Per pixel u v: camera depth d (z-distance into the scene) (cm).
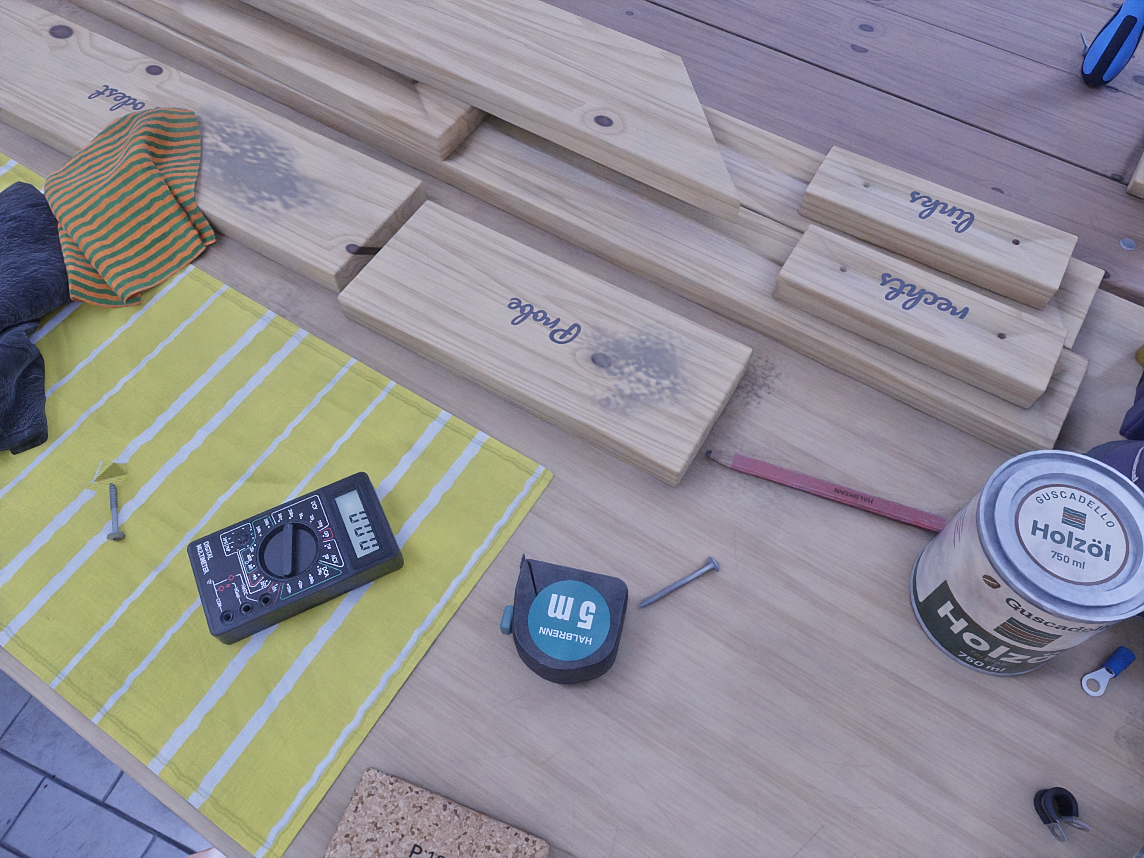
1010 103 84.3
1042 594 44.7
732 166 72.4
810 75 86.6
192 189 70.7
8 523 59.3
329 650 54.8
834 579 57.0
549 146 73.8
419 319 64.6
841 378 65.0
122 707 53.2
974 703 53.0
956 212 66.0
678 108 68.1
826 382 64.8
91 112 76.3
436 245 68.3
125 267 68.4
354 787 50.8
